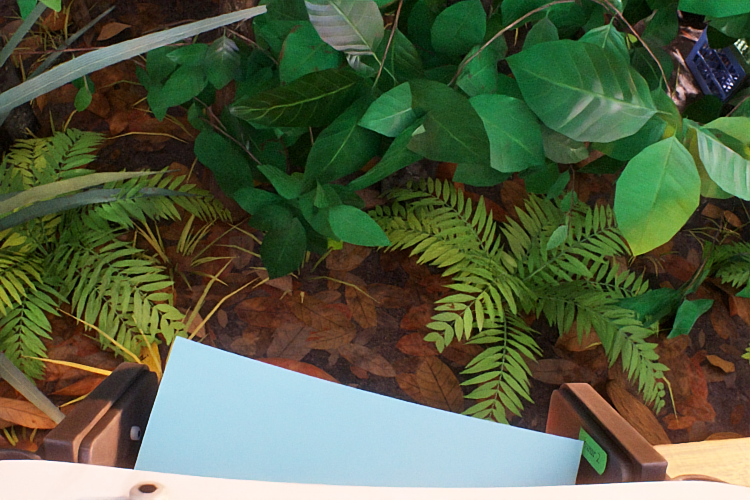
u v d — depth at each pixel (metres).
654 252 1.572
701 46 2.127
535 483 0.100
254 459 0.098
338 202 0.844
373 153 0.805
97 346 1.136
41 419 0.977
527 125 0.831
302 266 1.343
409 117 0.772
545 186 1.122
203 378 0.102
